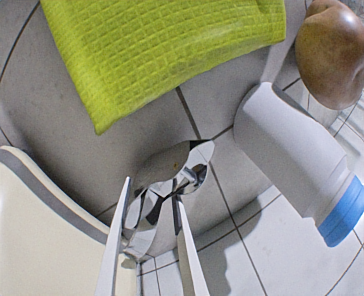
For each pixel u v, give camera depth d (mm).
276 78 107
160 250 206
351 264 68
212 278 162
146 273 202
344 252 85
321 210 52
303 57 72
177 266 193
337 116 188
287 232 151
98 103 59
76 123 80
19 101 53
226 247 182
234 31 64
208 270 172
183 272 69
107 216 134
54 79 61
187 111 102
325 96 71
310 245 123
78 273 65
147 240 89
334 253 95
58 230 66
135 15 52
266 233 166
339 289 63
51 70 57
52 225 63
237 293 136
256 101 96
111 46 55
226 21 62
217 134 120
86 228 92
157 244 192
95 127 61
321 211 52
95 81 56
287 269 124
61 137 80
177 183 96
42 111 66
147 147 107
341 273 73
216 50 67
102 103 60
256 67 98
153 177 93
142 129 99
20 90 50
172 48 64
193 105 101
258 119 92
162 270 197
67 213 80
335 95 63
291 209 166
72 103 73
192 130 111
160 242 191
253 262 152
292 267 122
